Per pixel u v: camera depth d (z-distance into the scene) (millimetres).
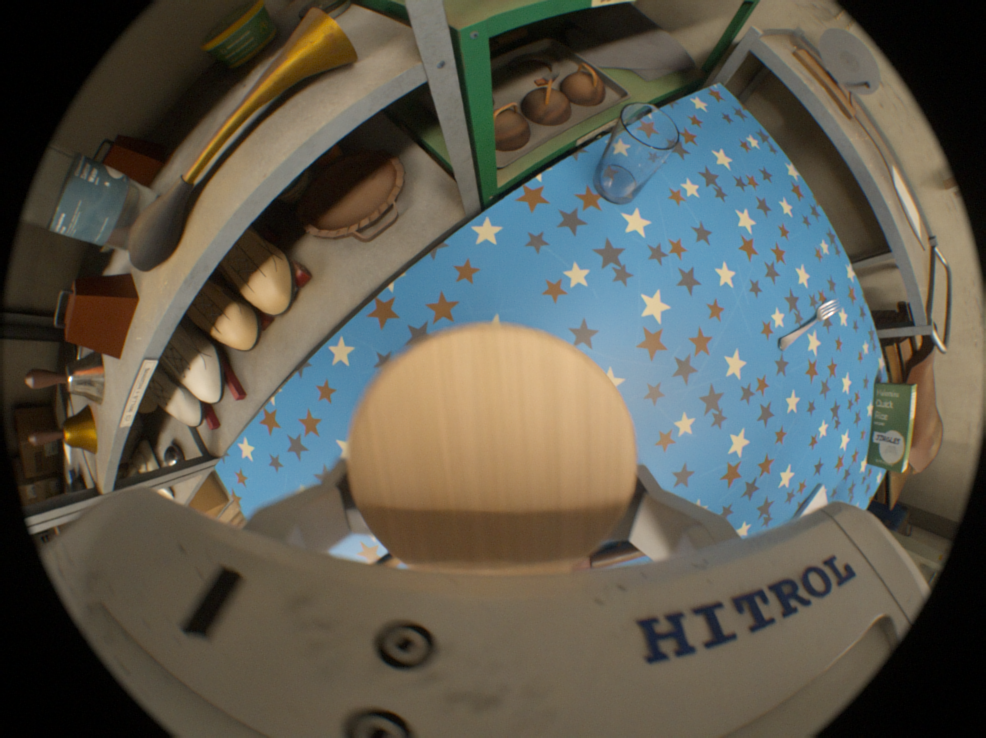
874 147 253
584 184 417
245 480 432
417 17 168
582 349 416
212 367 543
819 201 686
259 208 255
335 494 78
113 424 241
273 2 219
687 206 411
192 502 857
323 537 74
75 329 147
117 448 256
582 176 417
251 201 239
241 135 234
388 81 228
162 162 236
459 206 627
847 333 395
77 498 182
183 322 511
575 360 68
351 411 426
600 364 415
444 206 628
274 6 230
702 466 407
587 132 599
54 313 221
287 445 429
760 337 405
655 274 413
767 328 405
